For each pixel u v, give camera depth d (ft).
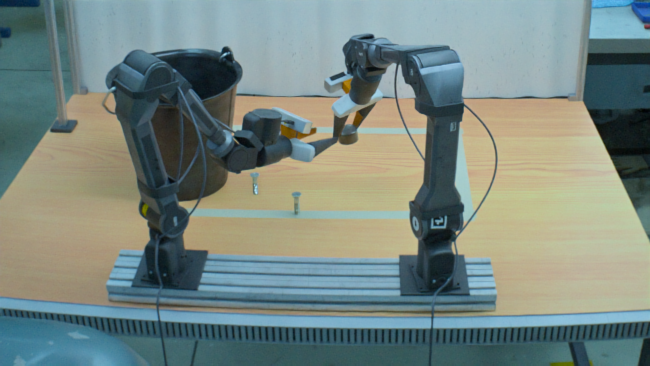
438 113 4.918
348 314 5.252
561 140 7.422
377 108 7.988
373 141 7.395
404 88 8.163
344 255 5.847
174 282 5.235
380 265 5.526
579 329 5.188
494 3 7.937
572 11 7.983
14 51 15.570
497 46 8.075
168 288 5.211
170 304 5.267
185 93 5.015
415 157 7.144
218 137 5.342
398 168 6.973
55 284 5.389
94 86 8.157
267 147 5.656
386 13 7.965
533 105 8.067
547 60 8.102
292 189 6.645
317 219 6.261
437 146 5.003
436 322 5.200
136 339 8.488
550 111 7.949
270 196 6.541
